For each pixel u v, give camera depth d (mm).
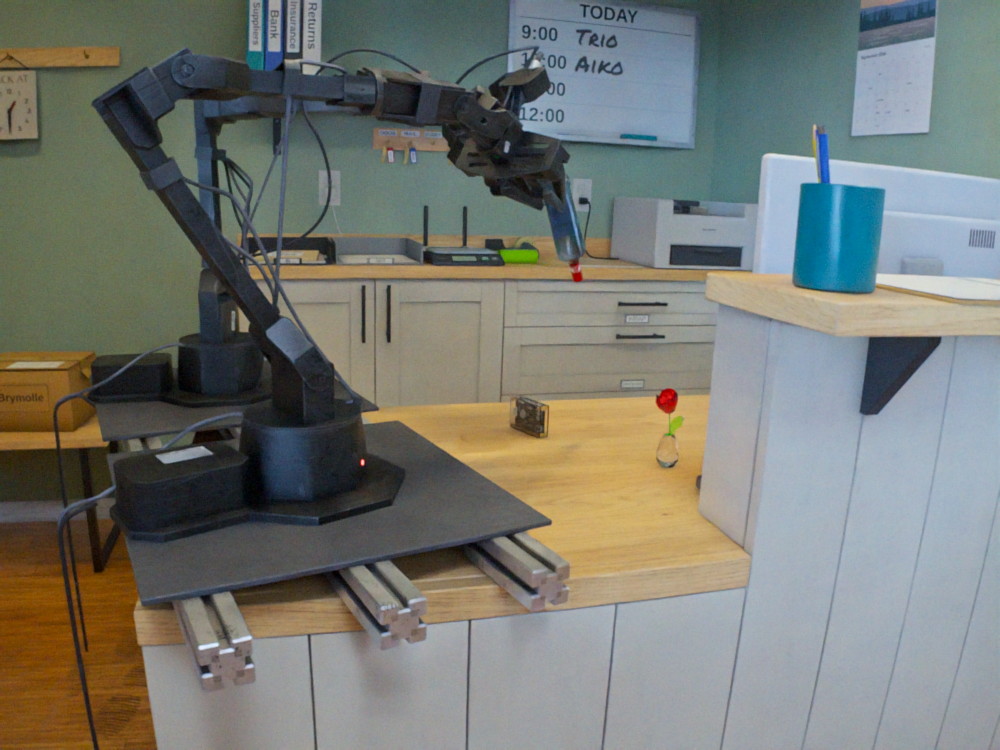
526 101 904
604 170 2792
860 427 805
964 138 1735
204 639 547
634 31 2689
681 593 789
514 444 1149
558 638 767
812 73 2281
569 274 2409
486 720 769
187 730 691
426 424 1232
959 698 959
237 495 738
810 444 790
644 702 815
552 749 799
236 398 1132
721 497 862
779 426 774
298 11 2170
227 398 1130
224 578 625
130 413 1068
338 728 729
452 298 2355
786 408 771
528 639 758
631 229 2632
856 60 2084
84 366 2253
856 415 797
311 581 724
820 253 705
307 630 695
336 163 2556
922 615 897
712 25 2763
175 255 2494
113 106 623
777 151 2487
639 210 2566
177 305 2532
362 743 740
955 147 1765
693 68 2775
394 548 696
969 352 820
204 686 544
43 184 2334
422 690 742
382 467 872
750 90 2615
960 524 878
